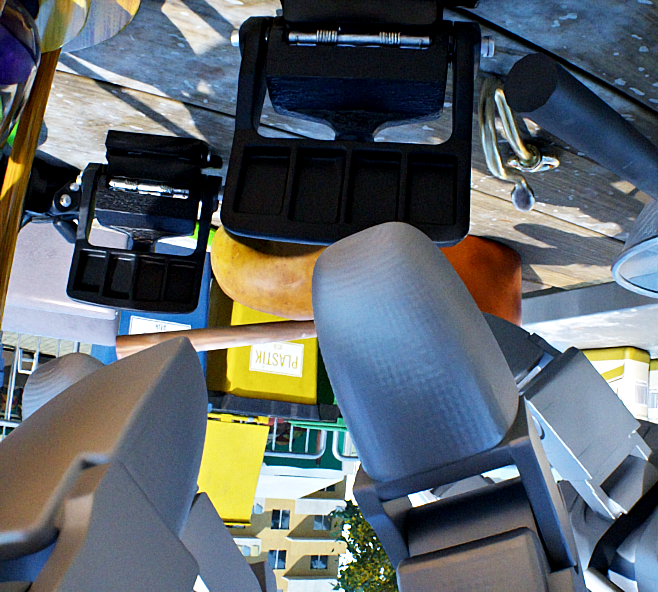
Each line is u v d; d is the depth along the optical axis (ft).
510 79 0.523
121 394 0.217
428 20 0.616
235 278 1.295
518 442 0.283
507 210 1.312
